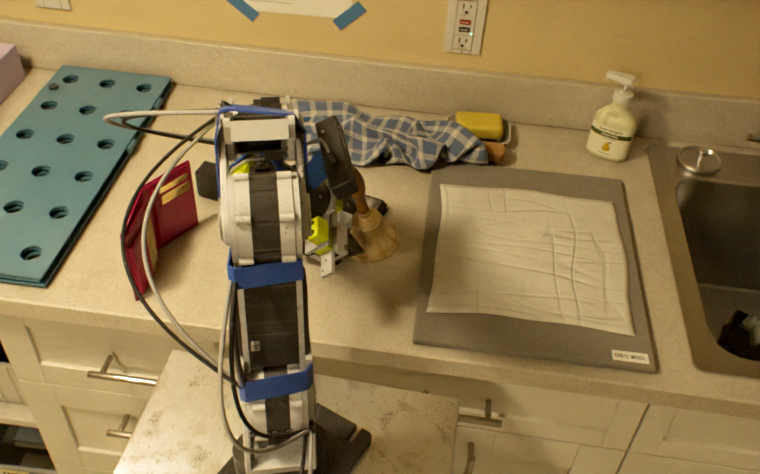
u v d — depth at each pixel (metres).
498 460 1.288
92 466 1.483
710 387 1.065
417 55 1.481
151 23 1.520
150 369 1.260
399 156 1.388
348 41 1.482
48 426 1.408
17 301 1.138
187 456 0.944
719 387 1.065
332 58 1.492
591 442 1.204
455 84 1.489
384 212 1.300
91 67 1.587
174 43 1.520
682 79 1.435
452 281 1.177
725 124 1.463
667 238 1.283
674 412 1.126
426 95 1.514
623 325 1.124
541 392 1.141
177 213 1.215
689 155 1.452
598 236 1.266
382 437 0.973
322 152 0.991
